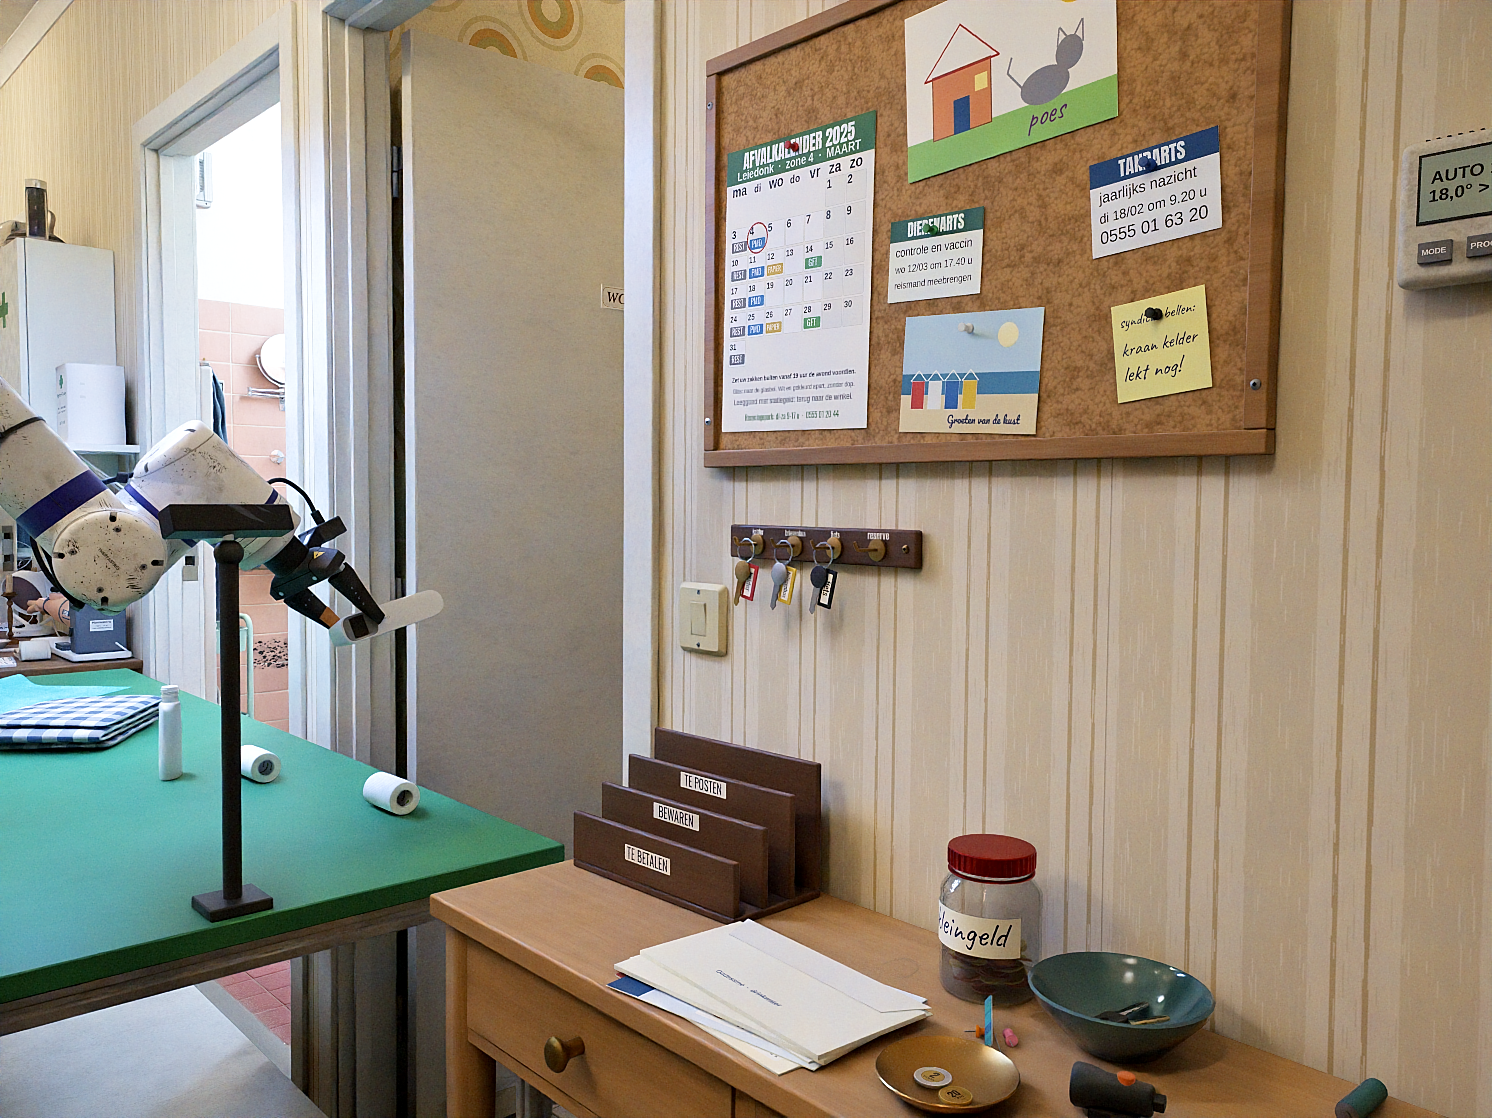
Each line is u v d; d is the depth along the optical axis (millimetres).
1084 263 929
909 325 1061
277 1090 1922
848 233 1113
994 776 1020
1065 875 970
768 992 892
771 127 1188
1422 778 769
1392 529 778
